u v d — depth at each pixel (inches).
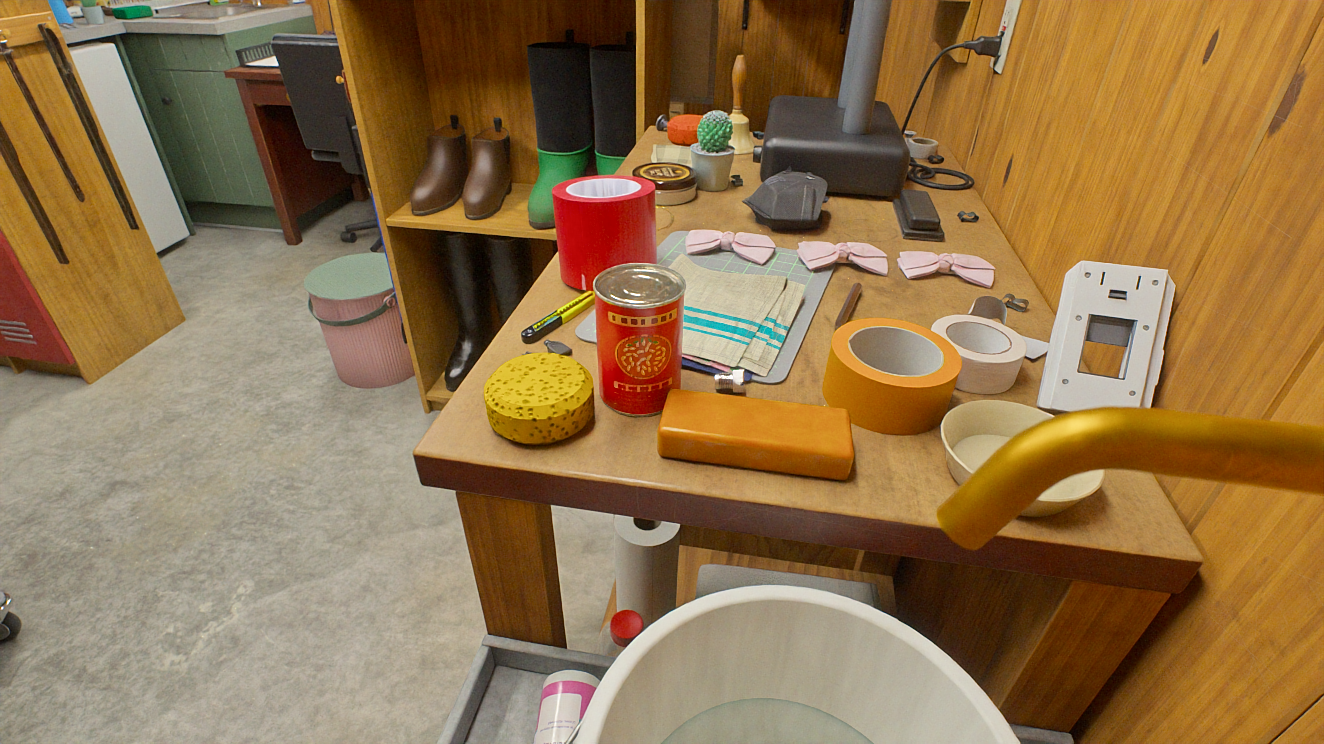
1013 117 37.74
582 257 28.27
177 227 114.02
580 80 60.65
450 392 77.71
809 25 106.20
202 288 103.84
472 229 63.76
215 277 107.00
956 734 16.75
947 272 31.62
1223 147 19.44
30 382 82.56
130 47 104.30
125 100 101.70
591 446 21.08
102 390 81.44
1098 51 28.10
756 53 109.95
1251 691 16.04
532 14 63.77
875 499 19.35
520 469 20.31
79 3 107.05
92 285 81.12
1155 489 19.81
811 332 27.05
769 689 20.45
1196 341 19.82
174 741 46.98
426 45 67.18
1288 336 16.28
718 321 26.39
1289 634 15.14
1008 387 23.84
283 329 93.99
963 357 23.22
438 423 21.90
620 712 16.67
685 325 26.09
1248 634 16.38
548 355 22.49
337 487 68.46
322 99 96.27
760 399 21.33
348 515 65.32
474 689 24.11
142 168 106.07
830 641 18.98
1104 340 21.69
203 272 108.44
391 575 59.51
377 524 64.44
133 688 50.14
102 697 49.46
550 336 26.48
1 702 48.82
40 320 76.19
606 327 20.78
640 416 22.32
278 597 57.31
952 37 50.58
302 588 58.14
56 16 98.12
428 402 78.14
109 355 84.45
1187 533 18.40
